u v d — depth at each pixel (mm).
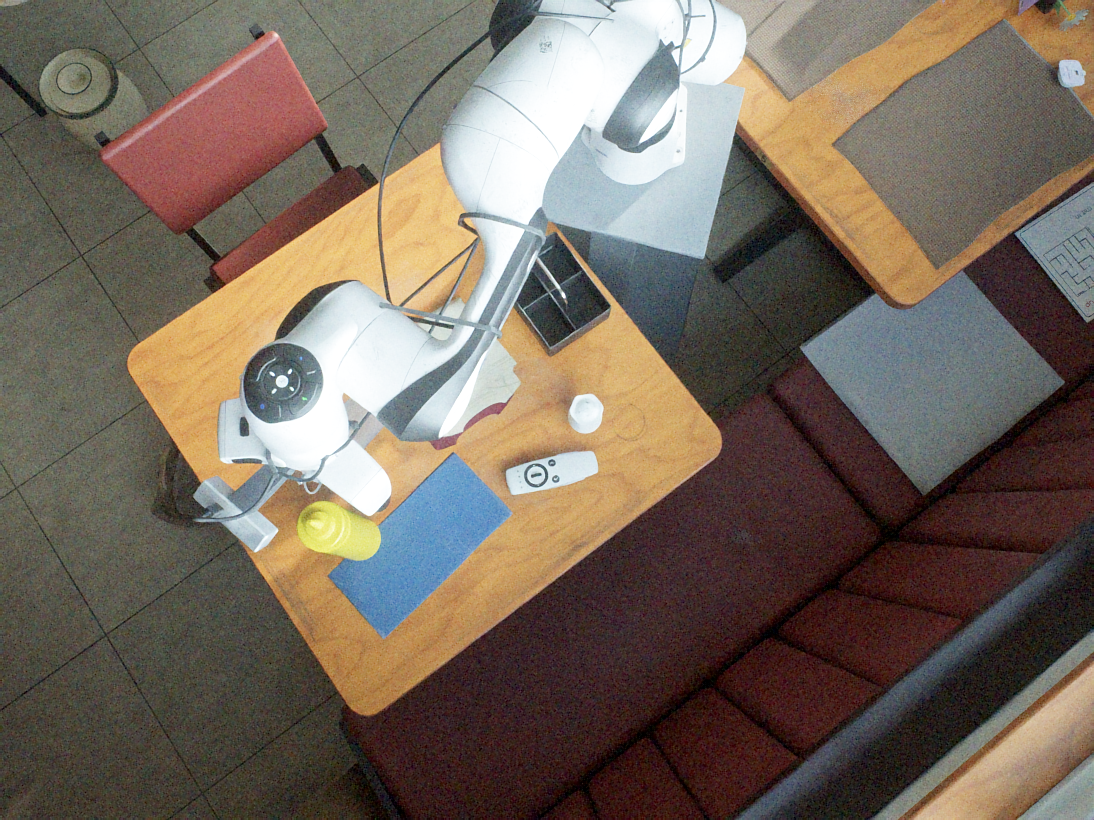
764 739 1254
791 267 2276
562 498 1400
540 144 783
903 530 1662
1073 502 1274
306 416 722
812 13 1588
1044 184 1510
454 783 1584
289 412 718
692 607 1649
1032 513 1335
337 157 2353
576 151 1494
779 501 1692
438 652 1349
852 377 1733
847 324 1759
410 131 2368
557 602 1653
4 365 2231
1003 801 934
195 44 2431
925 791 1036
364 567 1374
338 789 1581
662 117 884
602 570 1665
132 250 2298
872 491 1696
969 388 1727
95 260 2292
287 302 1475
